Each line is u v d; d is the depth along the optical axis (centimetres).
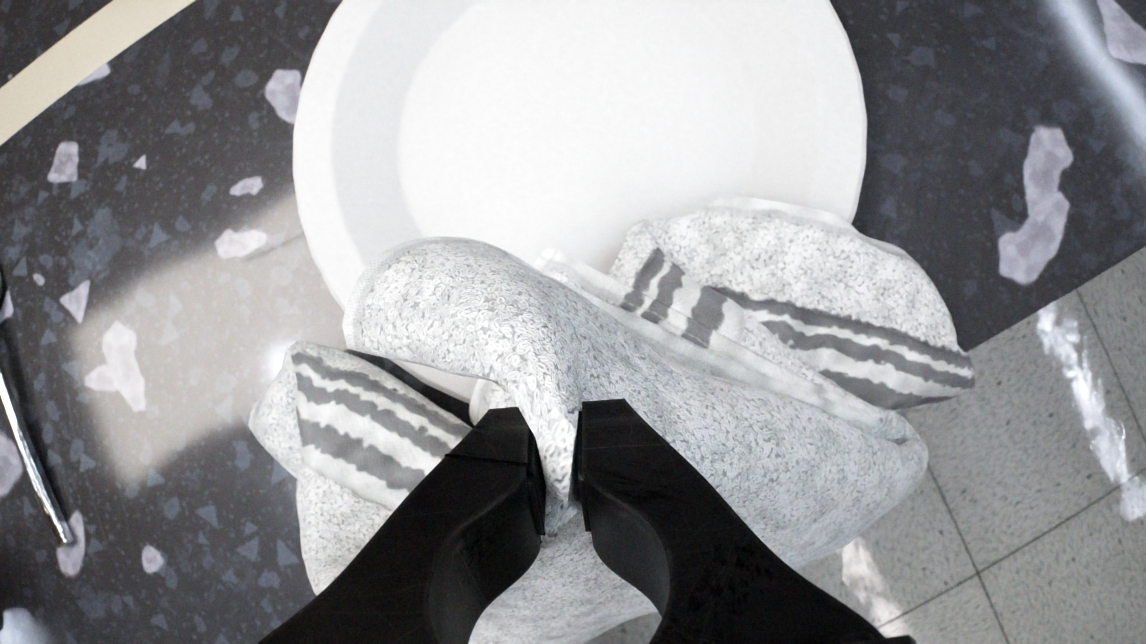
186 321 32.4
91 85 34.1
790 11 28.2
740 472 18.5
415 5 30.8
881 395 27.9
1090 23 28.4
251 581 31.1
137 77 33.7
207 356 32.1
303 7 32.8
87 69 34.2
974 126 28.8
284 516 31.2
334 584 11.4
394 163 31.3
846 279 26.5
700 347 25.4
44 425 33.1
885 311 26.7
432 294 17.0
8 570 32.9
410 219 31.0
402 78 31.3
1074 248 28.0
